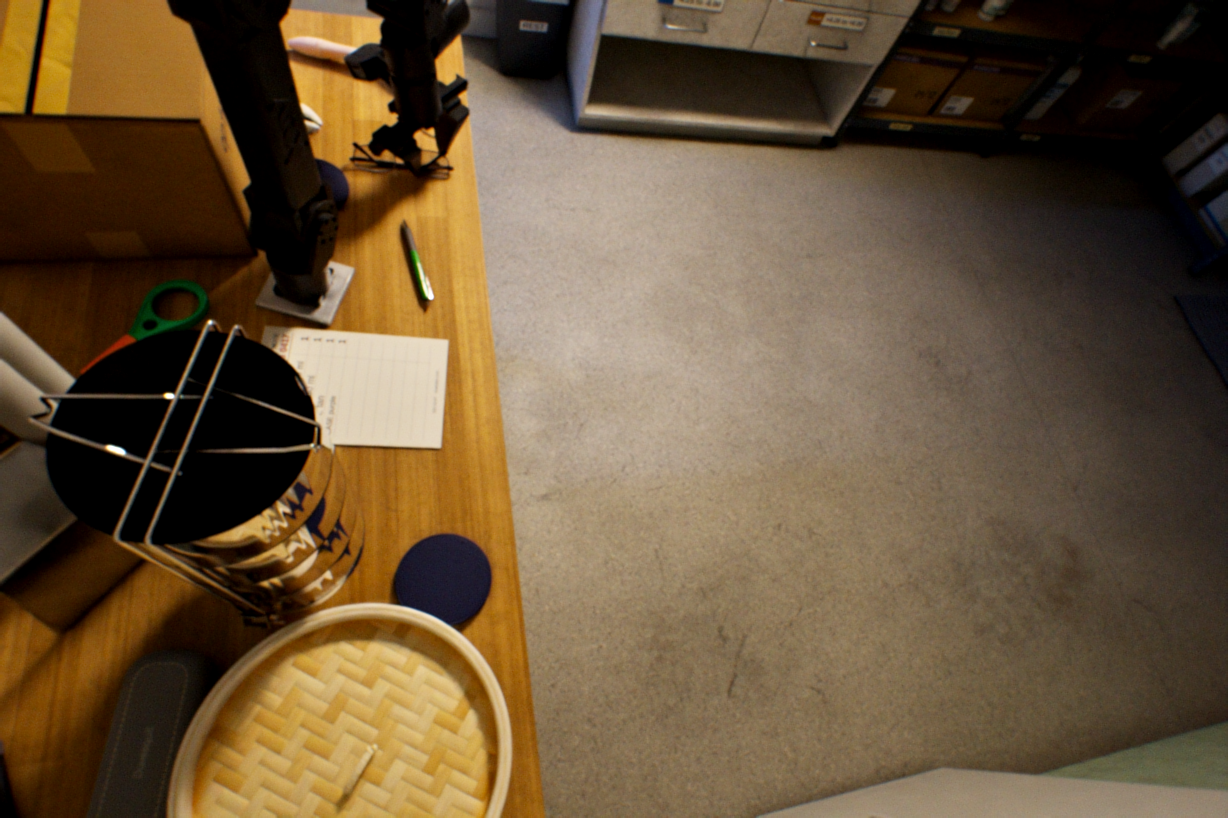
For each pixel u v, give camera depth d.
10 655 0.576
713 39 1.977
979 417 2.155
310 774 0.509
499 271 1.936
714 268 2.147
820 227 2.354
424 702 0.551
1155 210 2.934
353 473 0.715
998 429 2.153
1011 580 1.917
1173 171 2.853
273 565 0.451
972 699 1.729
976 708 1.721
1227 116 2.682
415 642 0.574
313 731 0.521
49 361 0.472
